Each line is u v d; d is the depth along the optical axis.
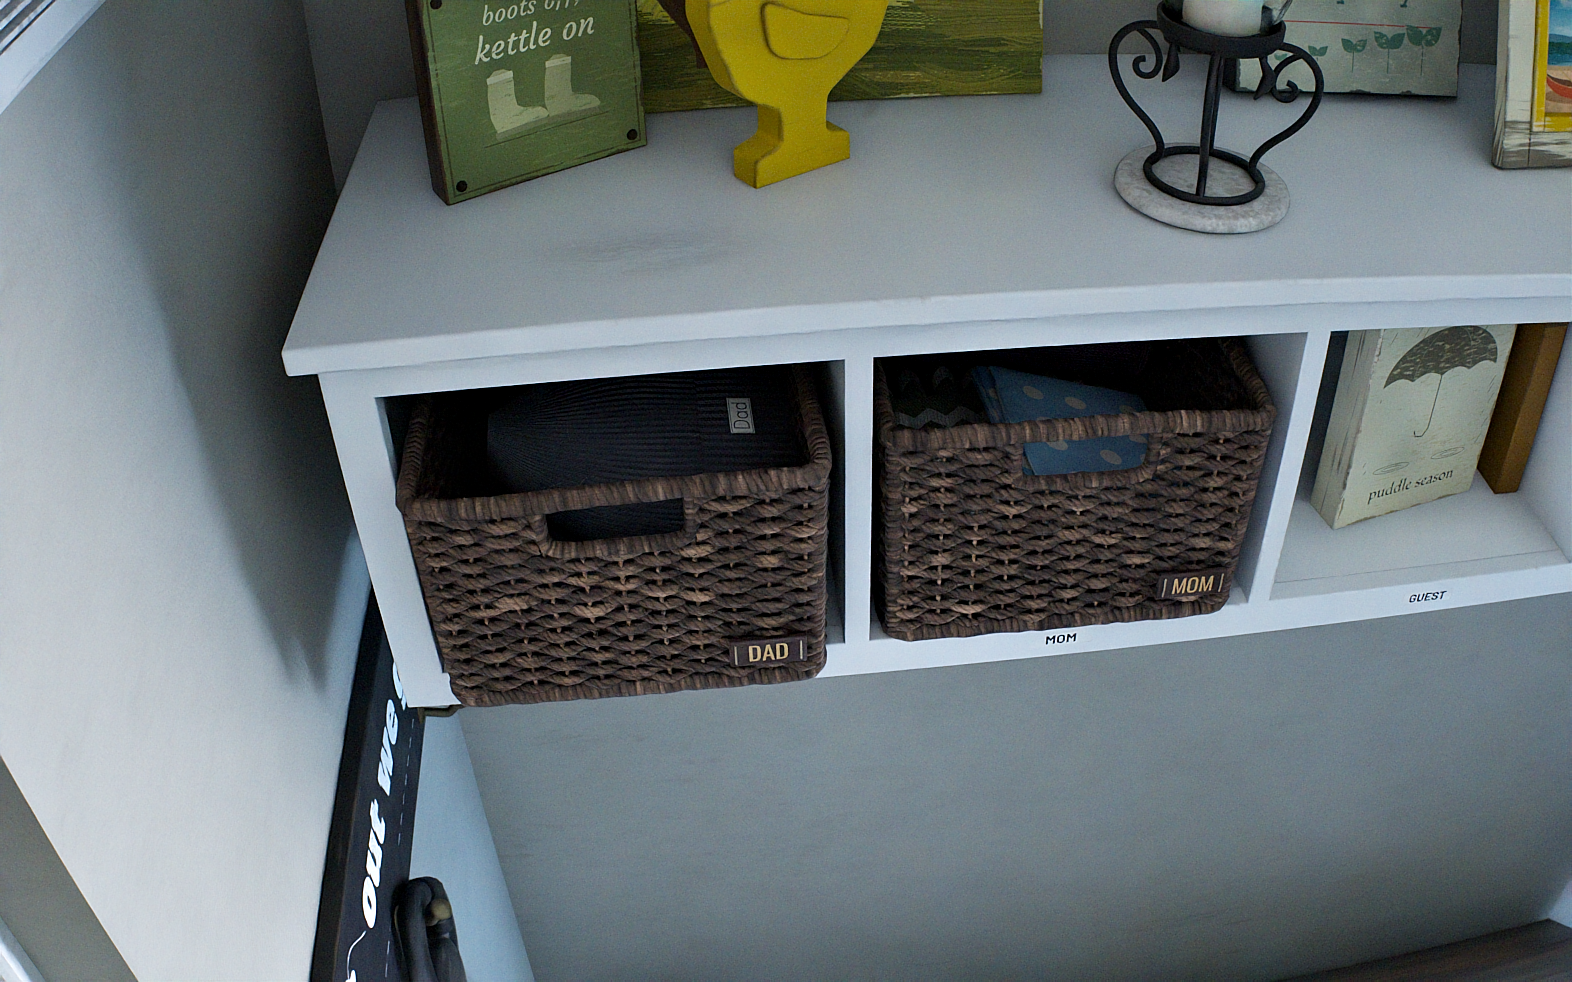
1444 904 1.958
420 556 0.849
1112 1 1.065
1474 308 0.847
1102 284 0.804
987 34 0.994
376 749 1.047
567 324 0.786
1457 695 1.639
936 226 0.861
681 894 1.719
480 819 1.560
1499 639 1.583
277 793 0.842
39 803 0.514
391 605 0.921
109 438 0.627
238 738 0.780
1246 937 1.928
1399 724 1.659
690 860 1.677
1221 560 0.948
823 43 0.871
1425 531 1.046
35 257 0.549
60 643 0.554
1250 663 1.555
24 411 0.534
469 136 0.887
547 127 0.915
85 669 0.578
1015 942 1.859
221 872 0.721
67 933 0.560
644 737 1.535
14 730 0.500
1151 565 0.948
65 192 0.581
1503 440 1.055
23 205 0.536
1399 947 2.020
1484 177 0.925
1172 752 1.637
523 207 0.900
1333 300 0.816
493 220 0.888
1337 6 0.984
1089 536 0.930
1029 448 0.948
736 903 1.741
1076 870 1.767
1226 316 0.837
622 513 0.902
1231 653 1.541
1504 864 1.914
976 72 1.008
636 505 0.906
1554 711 1.691
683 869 1.688
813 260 0.832
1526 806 1.823
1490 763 1.742
